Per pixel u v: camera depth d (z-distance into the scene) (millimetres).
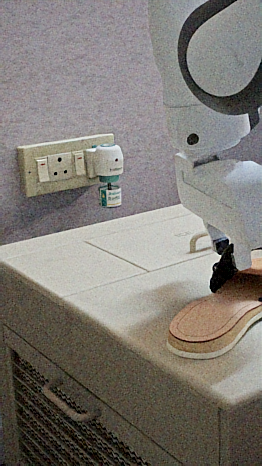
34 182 1136
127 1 1199
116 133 1249
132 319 766
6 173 1139
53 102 1160
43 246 1015
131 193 1300
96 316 777
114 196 1163
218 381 633
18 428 1047
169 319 763
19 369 1026
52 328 868
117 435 782
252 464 638
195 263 927
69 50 1155
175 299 815
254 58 562
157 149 1313
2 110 1109
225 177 698
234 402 604
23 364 999
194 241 968
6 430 1086
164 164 1331
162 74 718
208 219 785
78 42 1161
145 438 731
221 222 748
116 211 1289
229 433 609
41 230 1204
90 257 963
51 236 1059
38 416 991
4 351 1026
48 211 1203
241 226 688
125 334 732
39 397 950
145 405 717
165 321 758
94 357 790
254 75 569
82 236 1054
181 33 603
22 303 931
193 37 582
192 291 836
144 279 878
